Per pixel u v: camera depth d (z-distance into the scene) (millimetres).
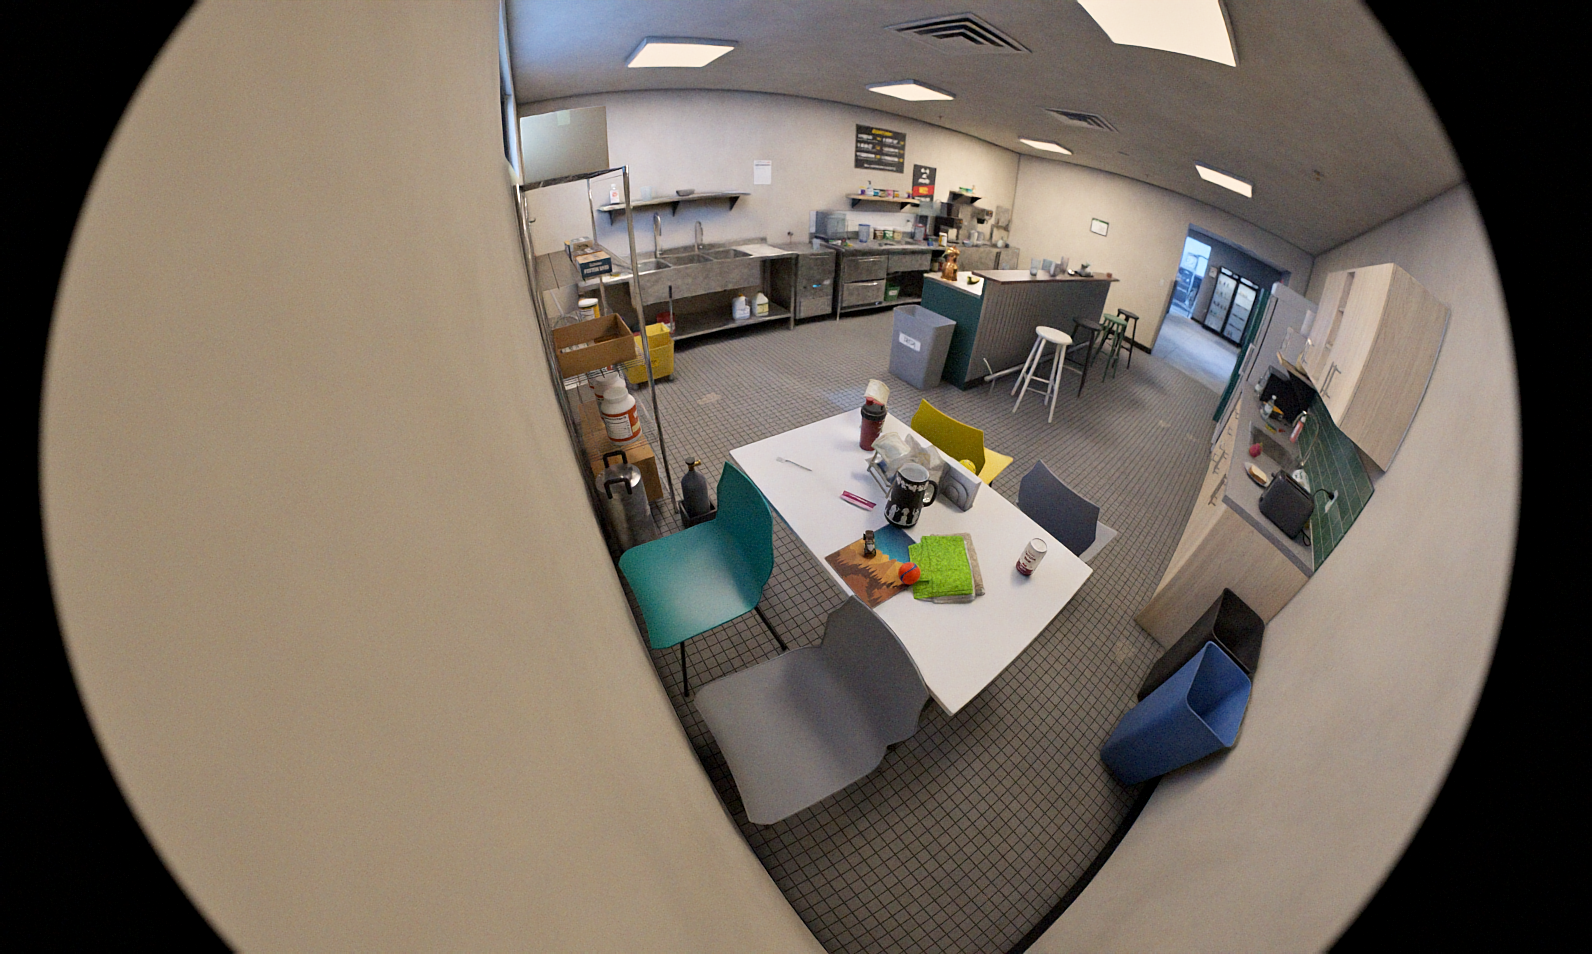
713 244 4204
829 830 1096
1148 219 4168
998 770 1213
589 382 2439
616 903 99
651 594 1421
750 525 1462
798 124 3804
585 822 134
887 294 5085
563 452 1122
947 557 1144
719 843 468
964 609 1069
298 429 58
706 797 711
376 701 57
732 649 1712
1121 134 2230
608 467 1875
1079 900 623
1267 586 952
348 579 67
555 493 619
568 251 1965
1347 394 549
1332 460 882
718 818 675
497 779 92
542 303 2345
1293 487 875
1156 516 2272
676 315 4478
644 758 358
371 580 77
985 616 1045
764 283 4774
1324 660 412
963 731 1371
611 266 1531
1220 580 1189
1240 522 1082
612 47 1645
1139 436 3095
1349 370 554
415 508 122
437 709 82
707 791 814
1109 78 1250
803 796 877
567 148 1211
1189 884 301
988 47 1406
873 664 1035
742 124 3543
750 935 226
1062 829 948
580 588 508
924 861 965
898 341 3584
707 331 4105
